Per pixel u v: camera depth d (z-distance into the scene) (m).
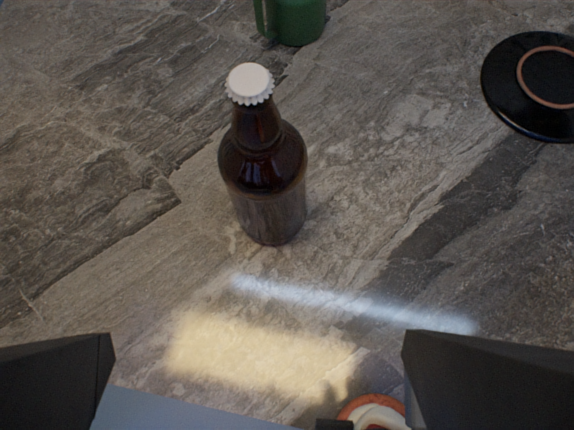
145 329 0.457
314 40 0.585
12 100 0.564
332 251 0.483
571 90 0.533
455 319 0.454
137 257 0.485
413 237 0.487
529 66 0.547
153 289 0.472
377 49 0.582
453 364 0.100
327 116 0.546
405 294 0.465
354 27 0.596
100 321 0.461
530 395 0.071
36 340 0.455
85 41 0.597
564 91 0.533
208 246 0.488
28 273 0.481
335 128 0.539
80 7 0.619
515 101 0.535
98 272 0.480
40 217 0.505
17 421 0.079
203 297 0.468
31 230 0.500
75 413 0.103
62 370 0.096
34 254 0.489
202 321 0.459
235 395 0.432
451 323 0.453
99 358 0.118
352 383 0.434
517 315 0.454
